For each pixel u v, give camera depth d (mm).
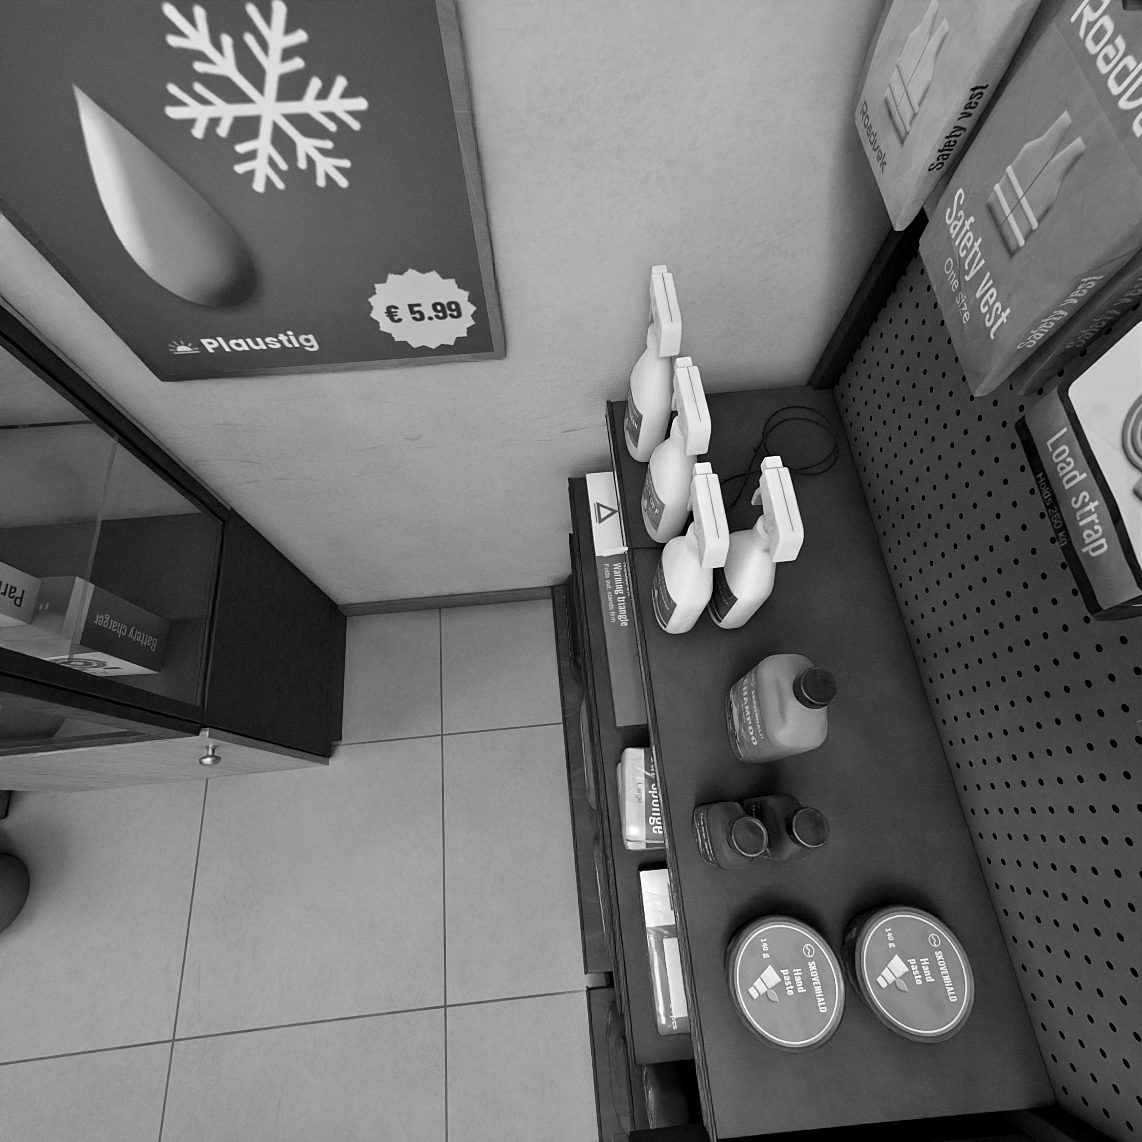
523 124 596
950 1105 640
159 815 1603
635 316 834
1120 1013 556
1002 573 642
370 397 936
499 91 569
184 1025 1440
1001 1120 682
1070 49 368
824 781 753
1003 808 673
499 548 1479
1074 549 387
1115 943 553
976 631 688
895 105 504
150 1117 1381
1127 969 544
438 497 1230
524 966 1476
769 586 702
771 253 761
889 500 835
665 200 682
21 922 1519
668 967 837
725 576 729
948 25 439
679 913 699
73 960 1489
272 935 1503
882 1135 671
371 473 1128
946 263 481
